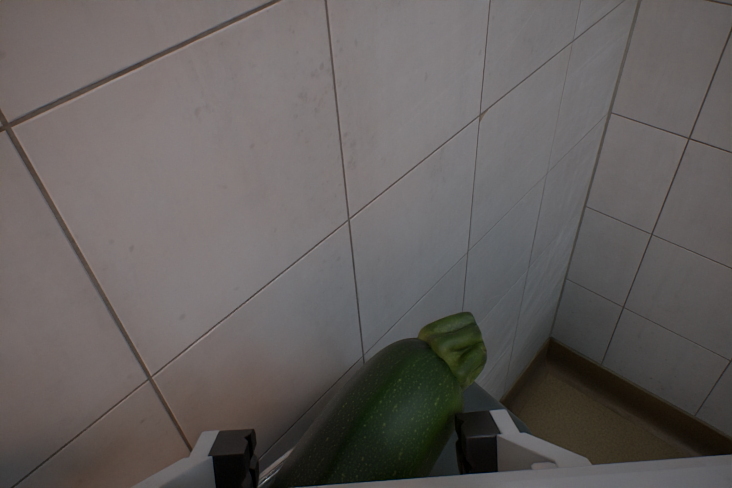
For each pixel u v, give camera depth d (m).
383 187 0.519
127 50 0.284
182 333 0.402
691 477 0.114
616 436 1.277
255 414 0.521
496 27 0.549
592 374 1.334
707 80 0.821
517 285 0.977
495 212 0.754
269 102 0.370
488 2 0.519
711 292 1.009
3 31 0.240
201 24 0.309
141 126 0.308
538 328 1.240
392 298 0.631
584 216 1.101
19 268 0.291
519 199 0.802
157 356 0.393
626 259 1.091
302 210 0.444
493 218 0.758
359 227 0.517
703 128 0.862
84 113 0.281
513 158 0.721
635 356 1.217
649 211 1.001
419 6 0.445
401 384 0.168
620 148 0.971
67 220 0.299
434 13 0.464
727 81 0.805
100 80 0.281
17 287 0.294
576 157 0.919
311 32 0.372
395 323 0.668
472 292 0.821
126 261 0.339
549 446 0.145
